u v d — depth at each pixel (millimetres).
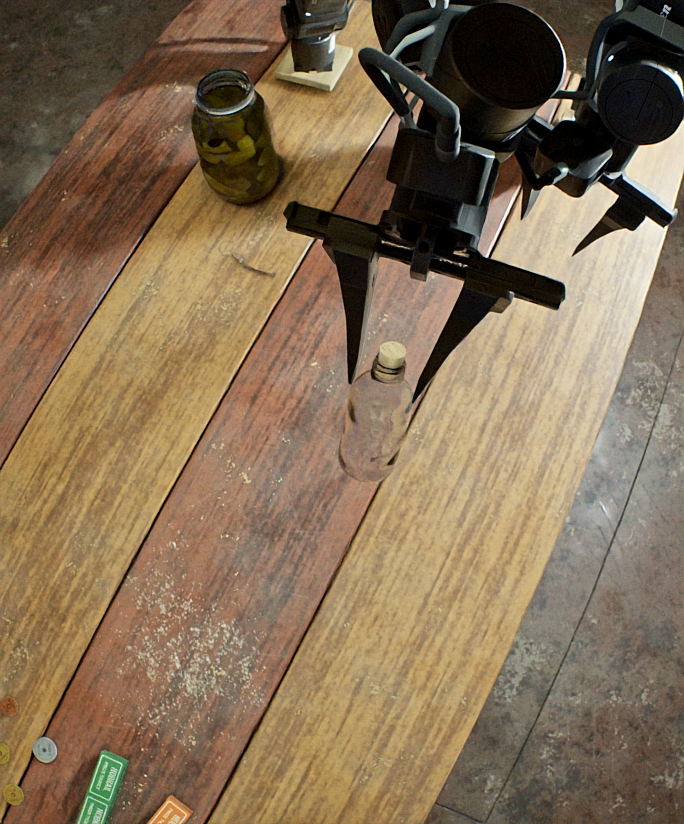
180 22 957
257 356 785
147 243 834
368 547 719
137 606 704
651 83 407
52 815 635
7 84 1912
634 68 404
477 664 680
